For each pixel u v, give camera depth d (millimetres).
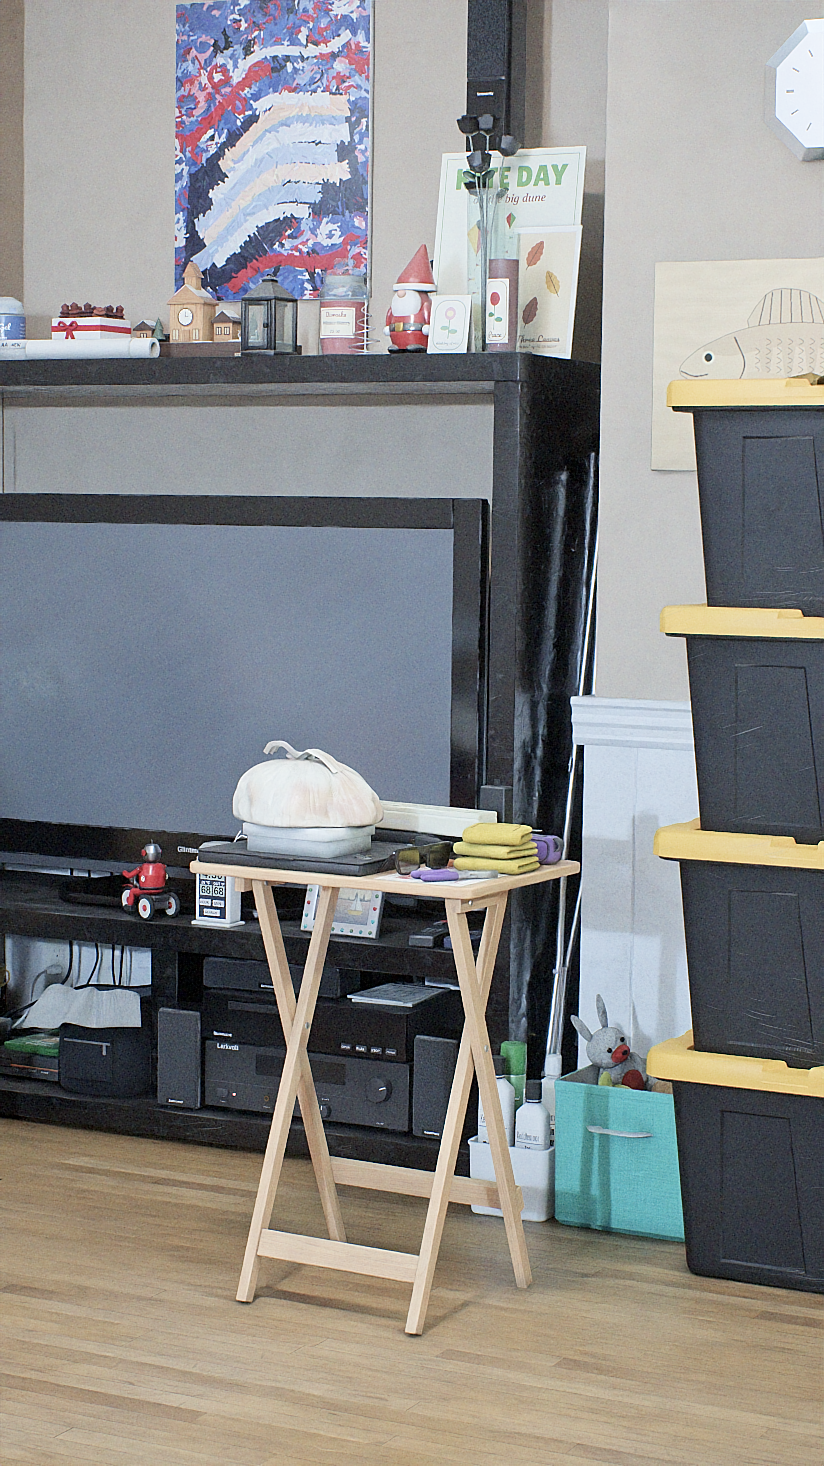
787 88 4490
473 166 4755
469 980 3896
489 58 4897
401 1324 3922
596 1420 3519
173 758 5234
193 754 5212
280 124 5340
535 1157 4481
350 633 5034
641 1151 4399
